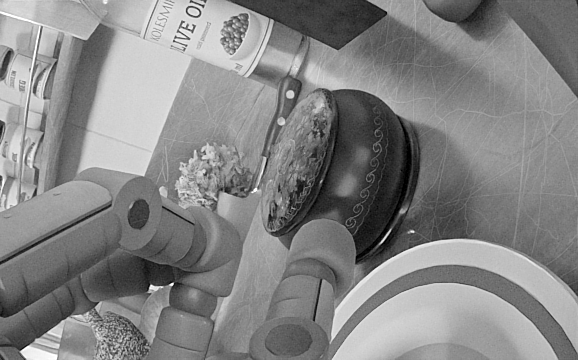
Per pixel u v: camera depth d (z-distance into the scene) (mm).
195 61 543
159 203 128
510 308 123
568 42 68
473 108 192
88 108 606
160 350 153
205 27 409
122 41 539
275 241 369
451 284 152
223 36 416
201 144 633
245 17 420
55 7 460
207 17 406
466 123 195
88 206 104
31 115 606
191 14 402
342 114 216
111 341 653
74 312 153
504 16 184
